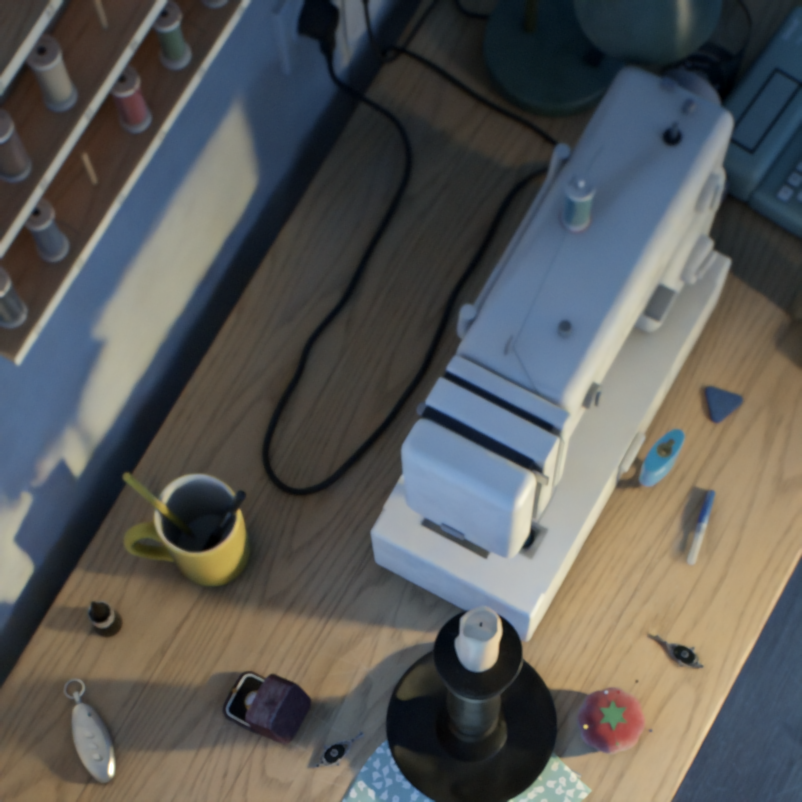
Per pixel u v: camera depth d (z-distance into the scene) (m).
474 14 1.535
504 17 1.519
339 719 1.412
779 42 1.472
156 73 1.126
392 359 1.477
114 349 1.382
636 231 1.184
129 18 1.022
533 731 1.401
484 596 1.348
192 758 1.409
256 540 1.447
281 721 1.357
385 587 1.435
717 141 1.202
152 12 1.026
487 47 1.513
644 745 1.401
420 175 1.513
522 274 1.180
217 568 1.387
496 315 1.174
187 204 1.373
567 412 1.157
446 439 1.152
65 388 1.331
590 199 1.152
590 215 1.185
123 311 1.361
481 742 1.376
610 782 1.395
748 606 1.423
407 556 1.359
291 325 1.487
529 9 1.481
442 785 1.390
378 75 1.535
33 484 1.366
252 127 1.419
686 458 1.451
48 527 1.441
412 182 1.512
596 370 1.179
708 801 2.148
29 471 1.346
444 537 1.350
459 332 1.208
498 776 1.393
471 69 1.533
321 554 1.443
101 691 1.423
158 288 1.404
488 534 1.218
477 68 1.533
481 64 1.534
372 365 1.477
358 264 1.497
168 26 1.082
